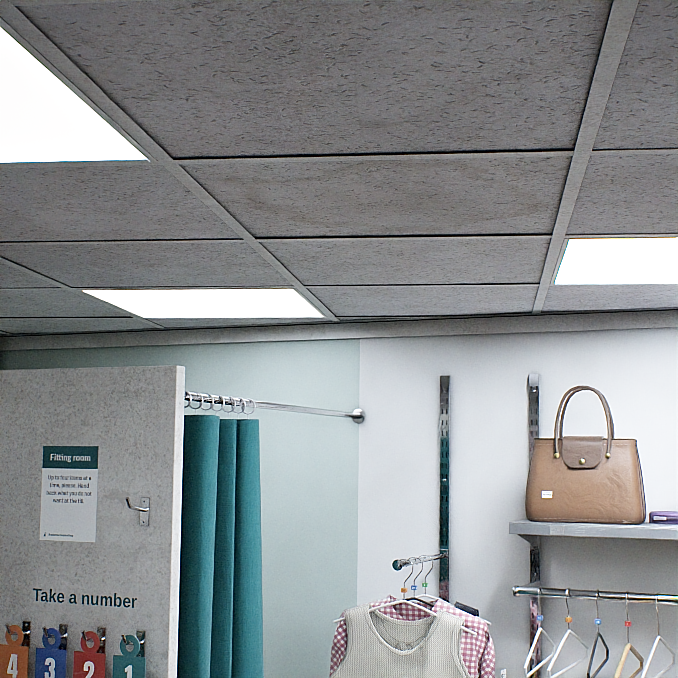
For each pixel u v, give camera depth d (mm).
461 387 3443
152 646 2456
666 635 3139
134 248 2432
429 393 3481
